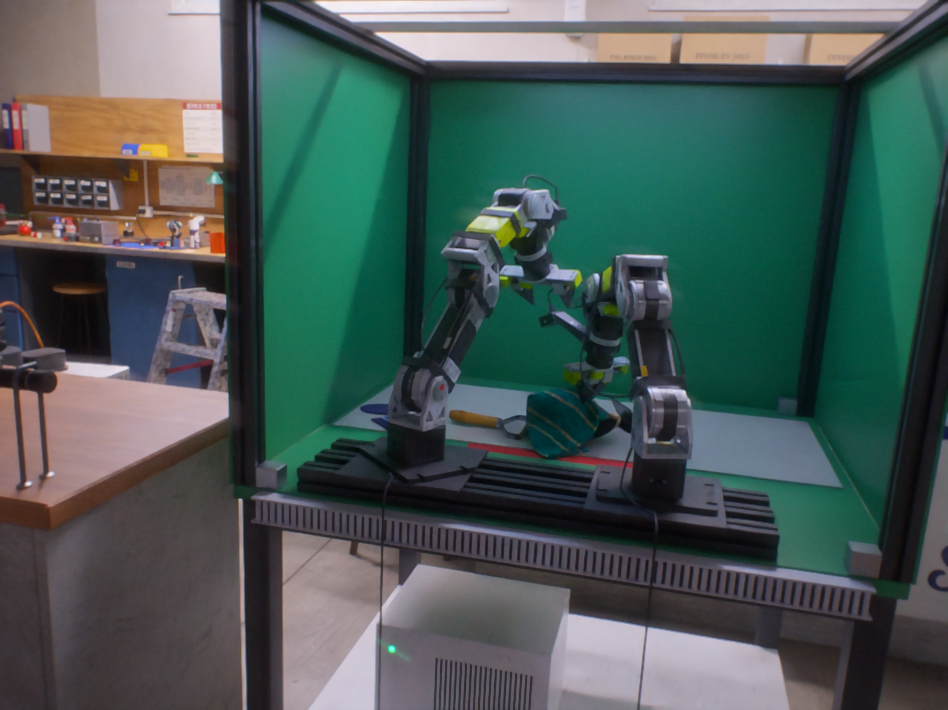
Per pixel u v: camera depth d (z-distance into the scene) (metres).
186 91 4.975
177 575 1.438
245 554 1.359
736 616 2.526
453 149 2.016
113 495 1.203
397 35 4.569
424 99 1.969
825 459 1.589
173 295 3.830
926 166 1.210
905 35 1.251
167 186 5.119
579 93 1.915
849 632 1.153
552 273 1.548
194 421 1.463
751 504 1.266
